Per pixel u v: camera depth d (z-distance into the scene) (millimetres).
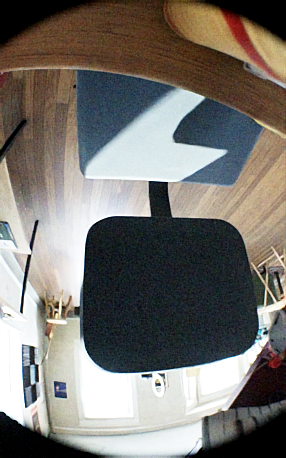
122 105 373
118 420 2582
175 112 393
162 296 405
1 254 1494
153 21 74
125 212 1407
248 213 1514
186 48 90
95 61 95
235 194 1325
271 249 2136
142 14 70
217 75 106
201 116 401
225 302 414
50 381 2747
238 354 362
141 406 2892
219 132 435
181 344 361
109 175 530
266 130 898
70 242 1669
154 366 337
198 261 454
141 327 369
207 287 426
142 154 483
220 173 545
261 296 2171
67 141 916
